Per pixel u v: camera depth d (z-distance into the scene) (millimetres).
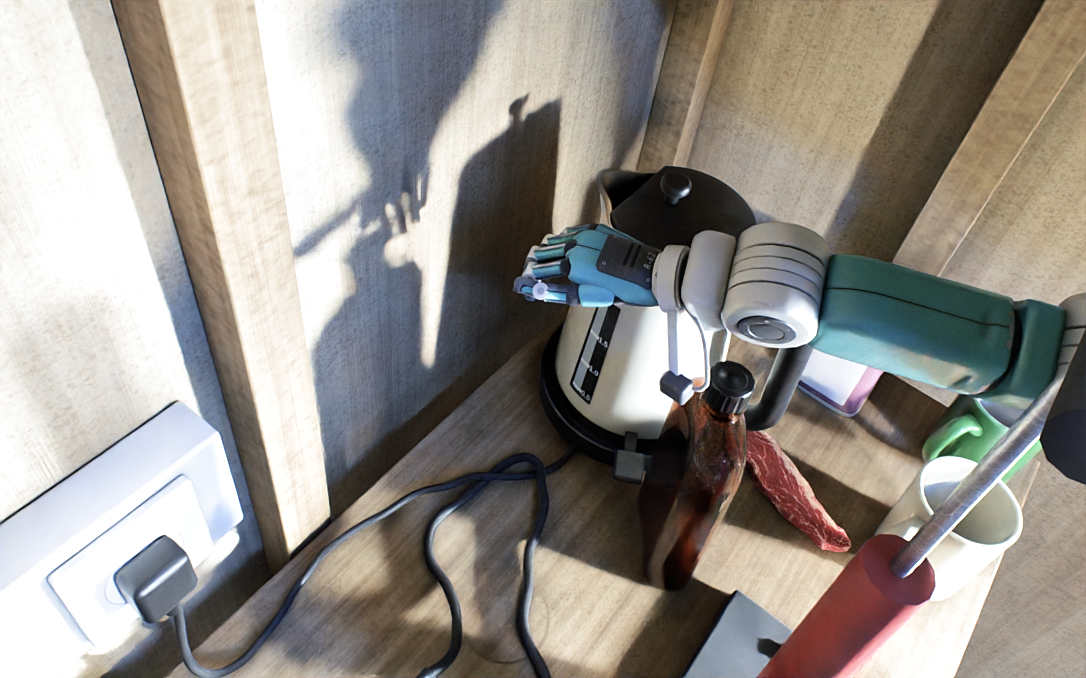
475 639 636
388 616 640
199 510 514
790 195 889
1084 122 685
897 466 791
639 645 649
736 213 648
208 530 535
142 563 479
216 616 700
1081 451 236
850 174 834
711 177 678
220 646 612
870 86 775
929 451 736
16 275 385
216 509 544
